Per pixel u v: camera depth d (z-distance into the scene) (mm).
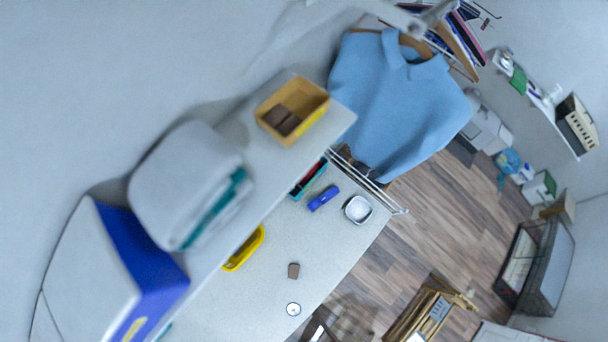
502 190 1985
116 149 325
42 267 223
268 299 903
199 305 883
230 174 404
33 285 195
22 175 143
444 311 1383
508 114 1713
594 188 1047
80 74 179
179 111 415
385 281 1754
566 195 1387
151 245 400
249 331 853
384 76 602
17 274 145
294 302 899
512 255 1655
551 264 1114
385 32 475
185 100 409
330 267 947
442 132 572
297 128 486
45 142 172
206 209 357
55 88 151
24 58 76
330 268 945
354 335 1613
